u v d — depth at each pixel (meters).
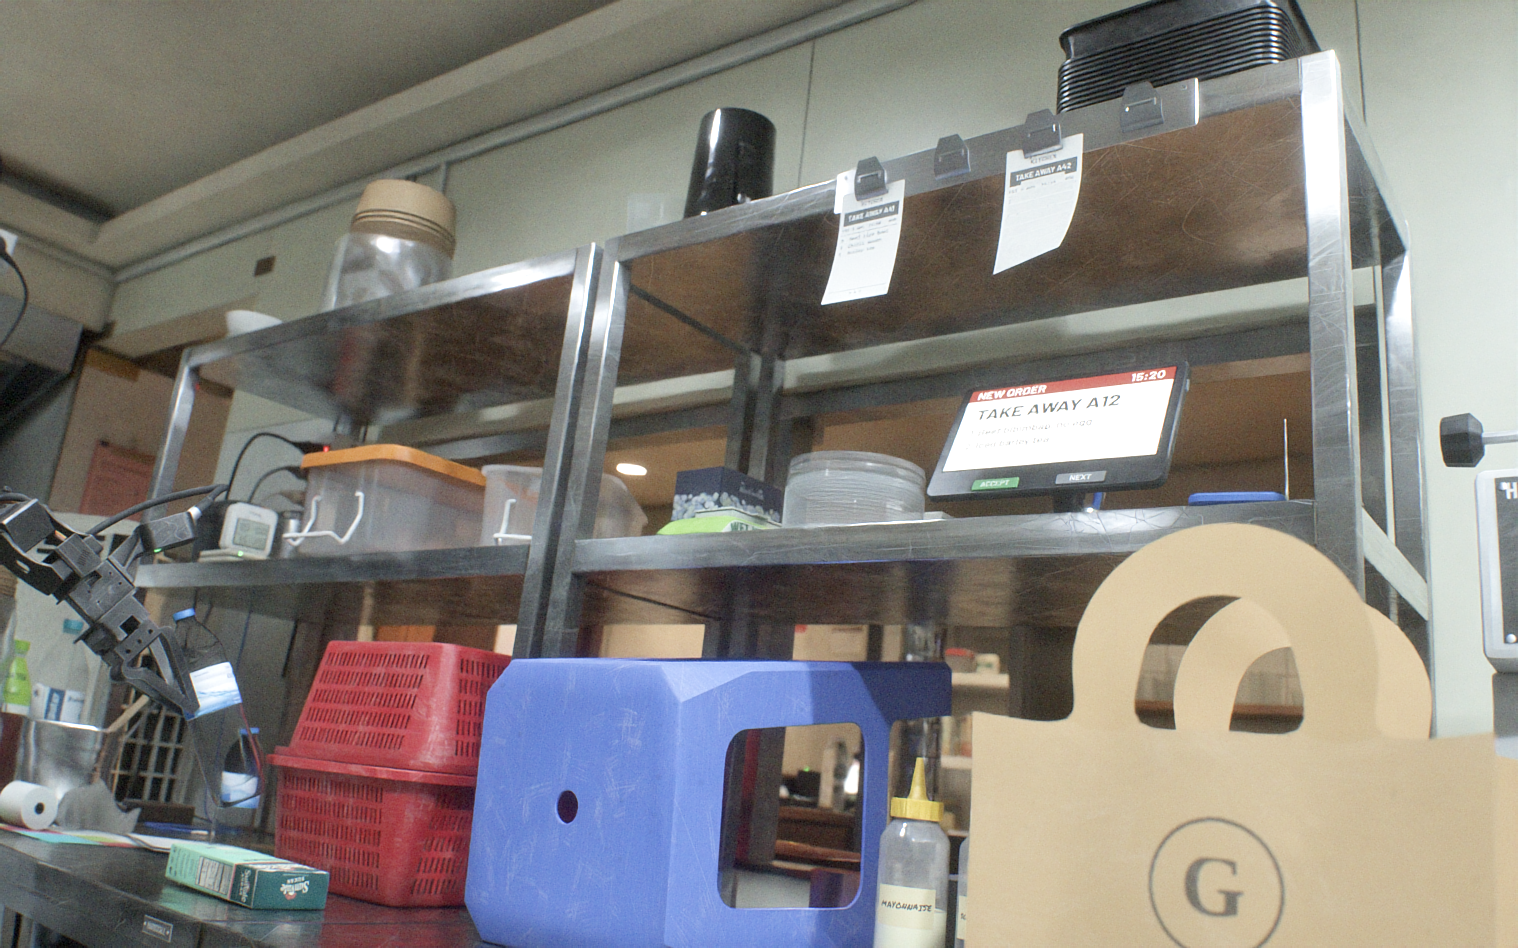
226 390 4.291
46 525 1.015
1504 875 0.618
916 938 1.084
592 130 2.361
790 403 1.880
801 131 2.013
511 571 1.473
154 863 1.442
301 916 1.179
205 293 3.160
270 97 2.789
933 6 1.919
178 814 2.132
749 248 1.448
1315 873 0.558
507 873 1.152
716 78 2.184
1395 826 0.542
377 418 2.361
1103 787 0.626
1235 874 0.577
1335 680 0.580
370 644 1.511
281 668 2.448
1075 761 0.638
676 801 1.055
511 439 2.264
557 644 1.388
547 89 2.365
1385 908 0.535
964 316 1.584
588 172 2.330
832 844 4.121
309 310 2.807
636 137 2.273
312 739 1.490
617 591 1.544
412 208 2.089
